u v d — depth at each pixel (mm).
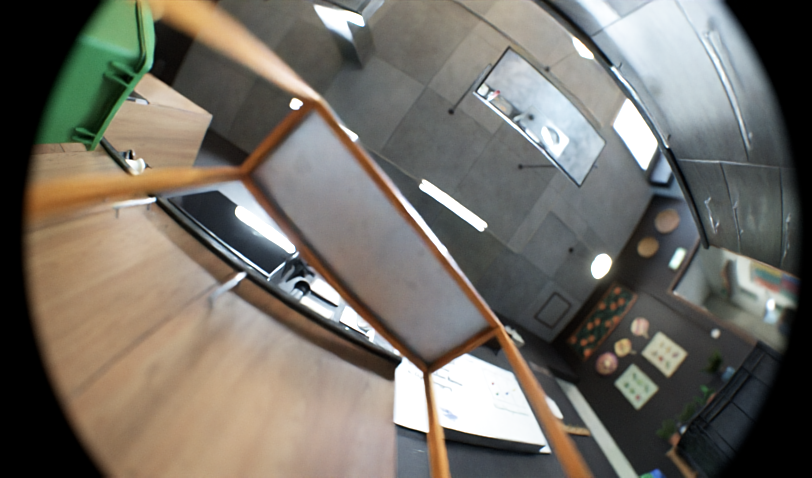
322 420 425
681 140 501
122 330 252
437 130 3215
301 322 659
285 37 2681
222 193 1641
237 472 226
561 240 3738
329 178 593
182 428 222
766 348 324
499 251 3742
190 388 290
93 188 154
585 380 3140
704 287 3507
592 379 3035
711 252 2789
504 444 1111
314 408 441
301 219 619
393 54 2879
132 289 327
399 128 3190
